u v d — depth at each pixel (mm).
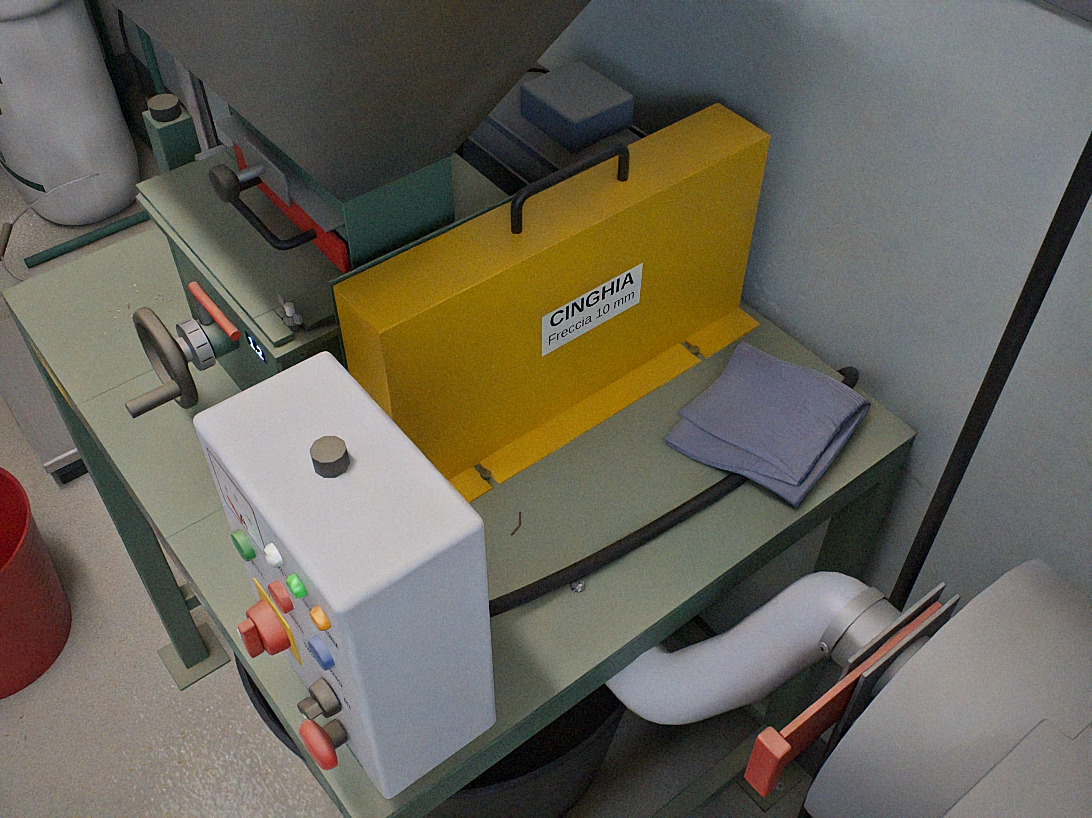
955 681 704
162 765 1676
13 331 2181
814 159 1060
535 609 936
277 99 677
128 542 1514
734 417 1071
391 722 703
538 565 966
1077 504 996
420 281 884
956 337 1019
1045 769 657
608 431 1072
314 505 632
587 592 948
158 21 544
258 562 730
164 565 1590
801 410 1047
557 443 1057
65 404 1305
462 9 711
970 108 892
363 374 924
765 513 1006
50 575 1736
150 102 1138
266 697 912
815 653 869
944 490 792
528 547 979
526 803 1426
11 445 2105
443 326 887
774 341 1158
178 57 579
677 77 1165
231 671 1784
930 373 1068
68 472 2028
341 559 607
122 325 1170
